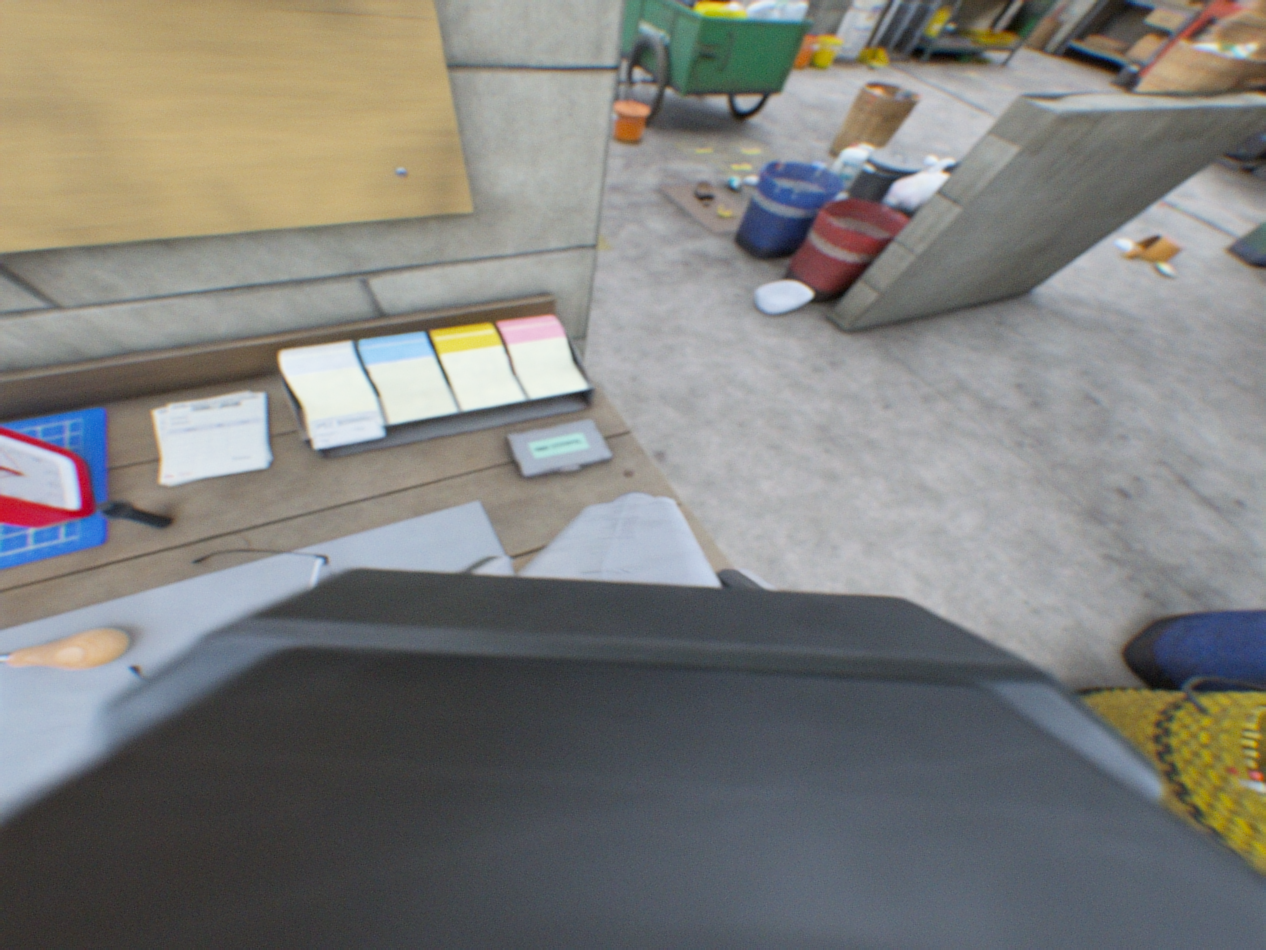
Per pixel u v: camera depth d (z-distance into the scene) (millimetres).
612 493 538
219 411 540
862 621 58
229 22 283
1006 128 1307
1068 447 1812
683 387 1774
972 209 1497
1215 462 1854
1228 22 4125
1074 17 5902
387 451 539
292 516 481
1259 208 3637
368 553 465
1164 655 1229
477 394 531
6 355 458
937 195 1530
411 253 512
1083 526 1591
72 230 356
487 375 546
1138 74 5434
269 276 478
